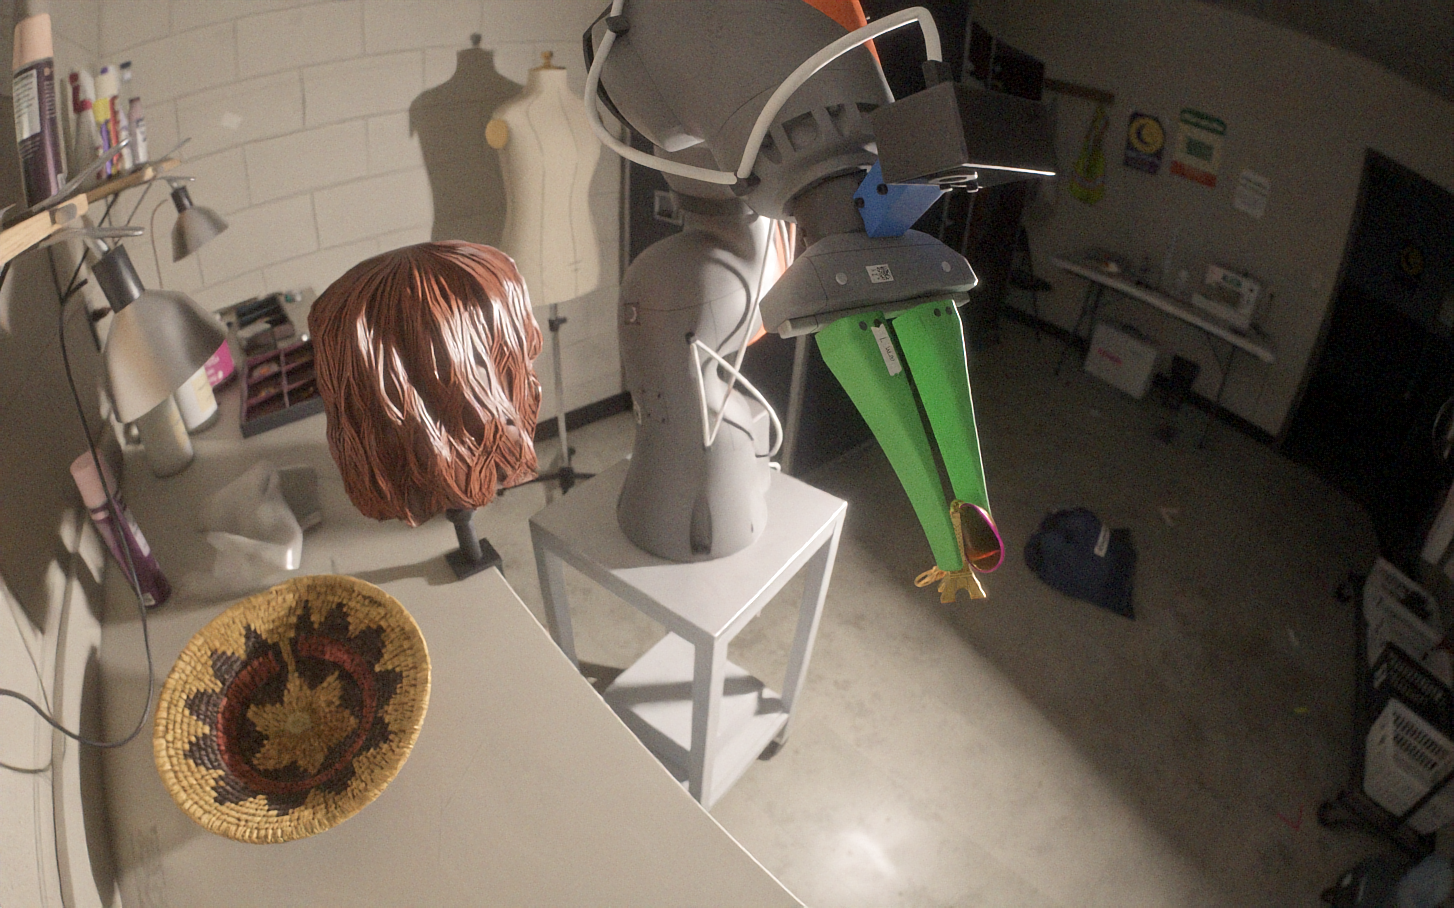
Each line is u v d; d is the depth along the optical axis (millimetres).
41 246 265
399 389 491
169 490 798
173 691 448
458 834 452
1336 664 1565
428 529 784
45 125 263
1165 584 2017
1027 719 1559
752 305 759
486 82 1725
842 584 2019
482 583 712
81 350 751
